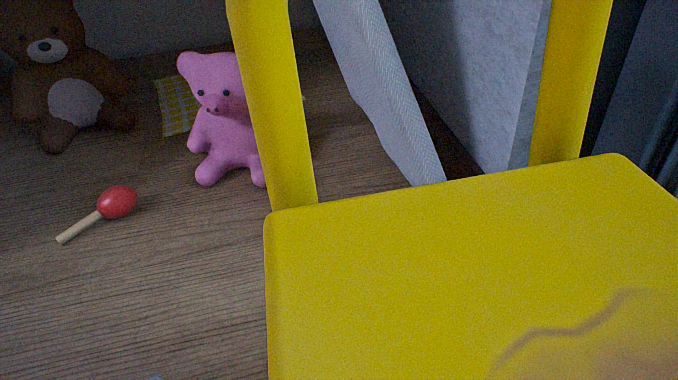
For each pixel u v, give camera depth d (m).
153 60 1.008
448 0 0.478
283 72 0.171
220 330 0.427
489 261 0.150
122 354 0.415
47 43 0.635
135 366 0.404
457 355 0.124
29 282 0.497
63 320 0.452
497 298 0.138
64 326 0.446
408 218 0.170
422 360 0.124
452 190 0.181
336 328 0.134
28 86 0.682
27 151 0.728
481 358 0.123
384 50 0.357
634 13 0.316
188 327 0.433
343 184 0.592
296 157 0.191
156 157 0.682
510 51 0.375
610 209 0.165
